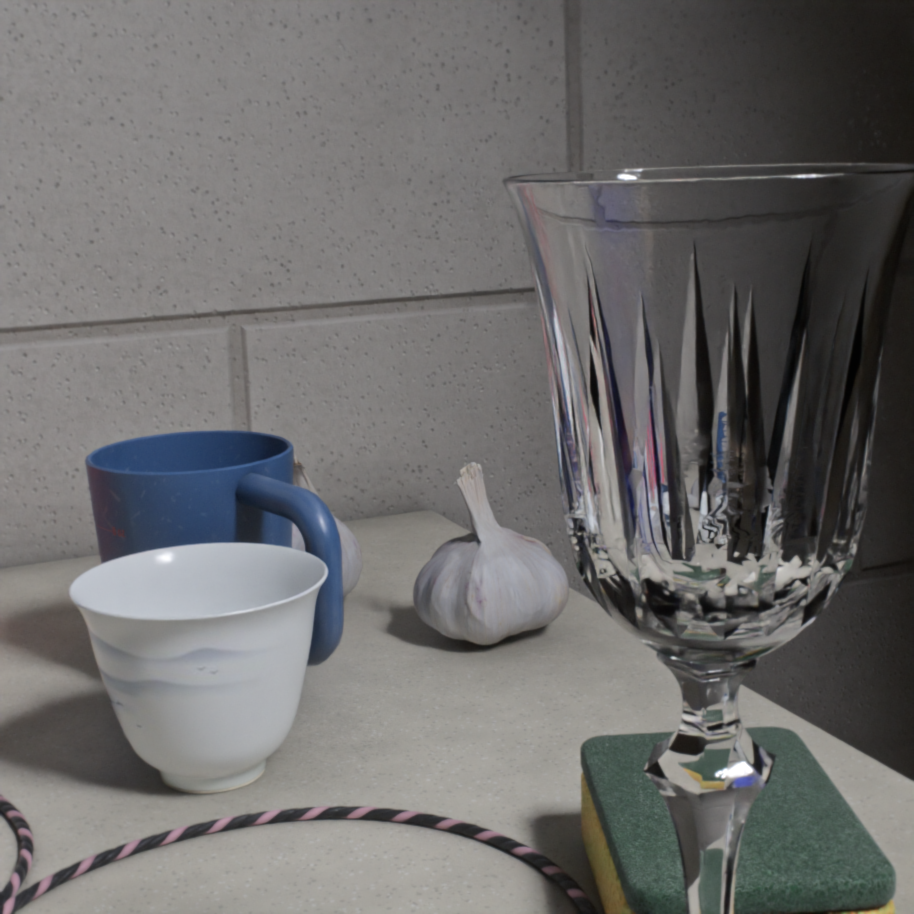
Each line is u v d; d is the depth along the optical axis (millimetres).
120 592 501
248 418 791
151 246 754
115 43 730
